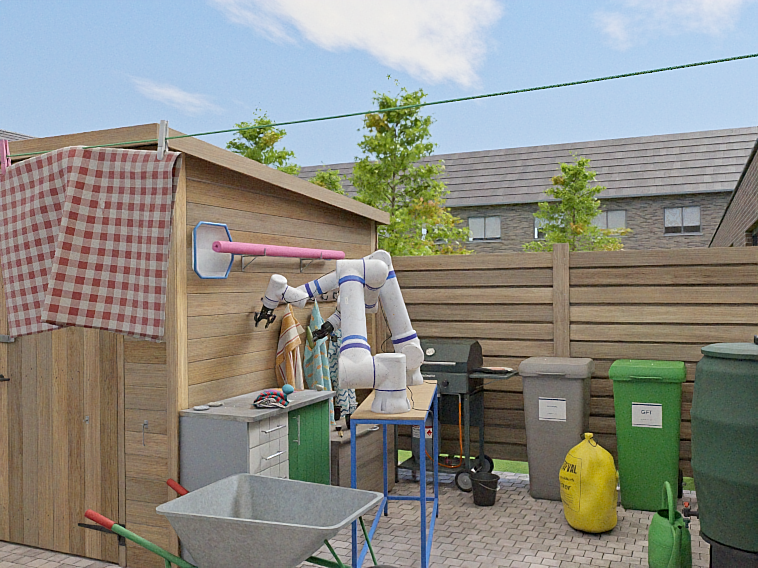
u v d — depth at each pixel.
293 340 4.611
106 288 1.335
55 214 1.385
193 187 3.875
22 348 4.184
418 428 5.470
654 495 4.687
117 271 1.333
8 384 4.234
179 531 2.983
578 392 4.854
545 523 4.521
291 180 4.632
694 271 5.080
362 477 4.746
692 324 5.106
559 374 4.845
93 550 3.962
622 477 4.769
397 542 4.205
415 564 3.870
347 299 3.705
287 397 4.153
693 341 5.085
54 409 4.080
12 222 1.427
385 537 4.288
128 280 1.324
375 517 4.257
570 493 4.319
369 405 3.713
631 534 4.296
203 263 3.928
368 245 5.965
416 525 4.503
